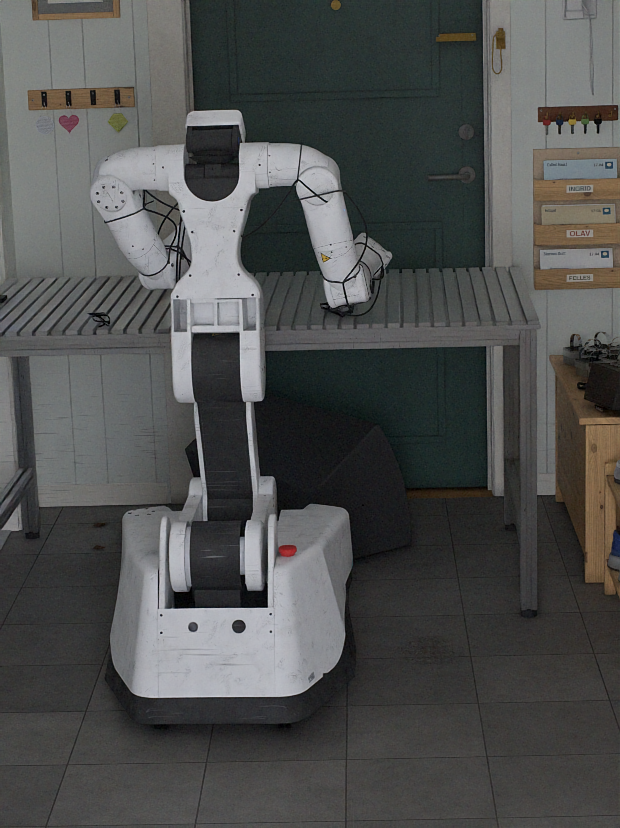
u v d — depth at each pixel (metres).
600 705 4.383
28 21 5.752
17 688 4.594
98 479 6.081
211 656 4.200
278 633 4.196
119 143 5.832
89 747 4.240
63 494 6.087
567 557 5.439
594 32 5.726
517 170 5.827
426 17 5.789
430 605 5.082
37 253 5.916
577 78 5.759
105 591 5.274
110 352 4.847
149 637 4.214
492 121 5.782
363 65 5.827
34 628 5.001
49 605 5.174
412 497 6.070
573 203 5.838
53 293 5.362
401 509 5.540
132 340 4.838
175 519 4.598
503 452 6.022
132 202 4.327
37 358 5.993
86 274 5.928
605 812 3.844
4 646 4.877
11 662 4.765
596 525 5.178
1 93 5.746
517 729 4.265
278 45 5.818
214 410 4.391
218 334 4.341
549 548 5.525
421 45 5.809
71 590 5.291
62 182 5.863
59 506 6.098
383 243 5.953
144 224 4.370
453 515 5.872
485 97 5.822
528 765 4.077
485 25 5.772
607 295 5.911
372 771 4.072
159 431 6.041
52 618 5.072
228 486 4.526
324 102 5.855
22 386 5.665
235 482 4.518
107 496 6.085
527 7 5.713
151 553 4.344
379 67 5.827
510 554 5.482
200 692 4.195
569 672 4.587
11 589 5.314
